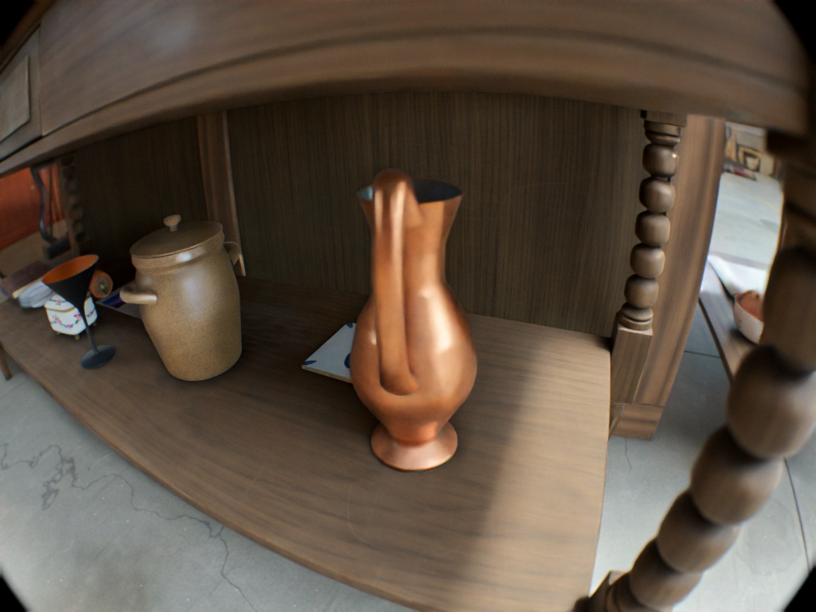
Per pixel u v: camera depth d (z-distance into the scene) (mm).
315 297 804
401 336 317
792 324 111
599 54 105
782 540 447
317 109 728
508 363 603
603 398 521
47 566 442
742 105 91
